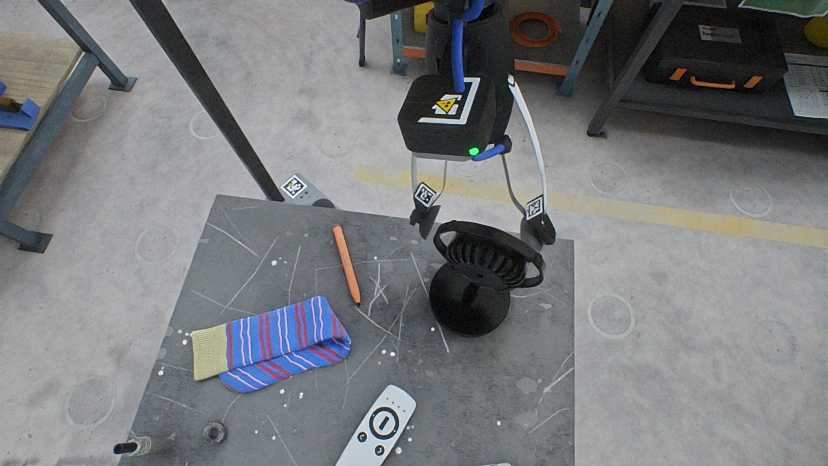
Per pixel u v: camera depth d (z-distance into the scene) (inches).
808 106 54.86
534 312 23.30
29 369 49.37
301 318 22.44
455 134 9.48
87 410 47.64
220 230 25.17
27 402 47.96
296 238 24.98
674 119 63.62
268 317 22.80
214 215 25.56
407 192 58.66
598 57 68.40
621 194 58.57
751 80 53.31
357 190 58.76
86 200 58.08
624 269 54.35
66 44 58.85
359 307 23.39
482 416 21.24
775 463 45.71
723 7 58.33
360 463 19.68
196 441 20.76
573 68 60.62
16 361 49.72
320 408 21.37
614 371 49.46
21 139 52.61
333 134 62.37
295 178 52.27
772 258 54.97
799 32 60.05
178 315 23.19
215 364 21.74
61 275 53.87
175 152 61.15
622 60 57.83
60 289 53.16
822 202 58.20
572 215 57.33
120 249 55.28
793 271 54.28
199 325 22.98
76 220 56.90
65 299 52.66
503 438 20.85
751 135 62.53
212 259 24.46
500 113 12.20
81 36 56.82
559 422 21.13
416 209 16.49
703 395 48.43
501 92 11.67
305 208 25.75
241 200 25.96
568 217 57.21
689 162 60.66
